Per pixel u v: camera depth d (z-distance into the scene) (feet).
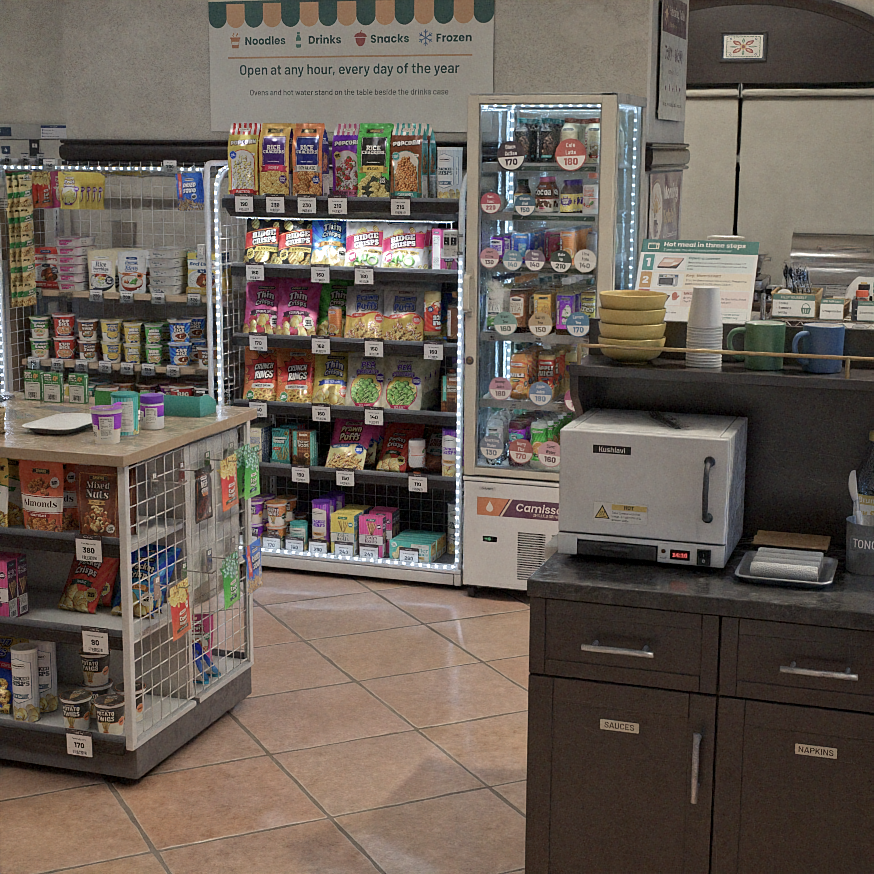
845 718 9.156
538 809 9.904
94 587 13.741
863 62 29.547
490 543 18.610
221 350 19.679
